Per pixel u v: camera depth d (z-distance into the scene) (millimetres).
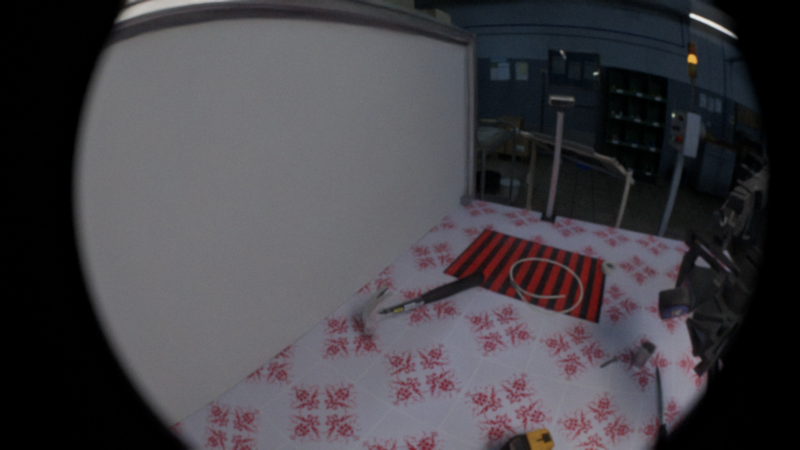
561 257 760
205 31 261
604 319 510
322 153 518
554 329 518
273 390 379
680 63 2604
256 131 386
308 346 501
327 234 564
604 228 894
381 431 329
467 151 1097
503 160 4373
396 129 705
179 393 241
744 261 307
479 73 4716
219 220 351
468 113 1043
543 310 579
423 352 500
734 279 183
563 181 3467
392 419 354
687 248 673
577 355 437
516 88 4456
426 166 869
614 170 1597
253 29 329
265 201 424
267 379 400
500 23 4141
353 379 433
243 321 396
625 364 375
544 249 809
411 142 775
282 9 356
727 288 350
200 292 322
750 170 1207
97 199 158
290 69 413
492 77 4615
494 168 4052
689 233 305
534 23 3830
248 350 402
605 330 478
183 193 292
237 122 353
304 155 481
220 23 277
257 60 354
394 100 675
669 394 249
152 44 192
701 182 2613
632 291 570
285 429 302
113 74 148
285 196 460
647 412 242
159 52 207
